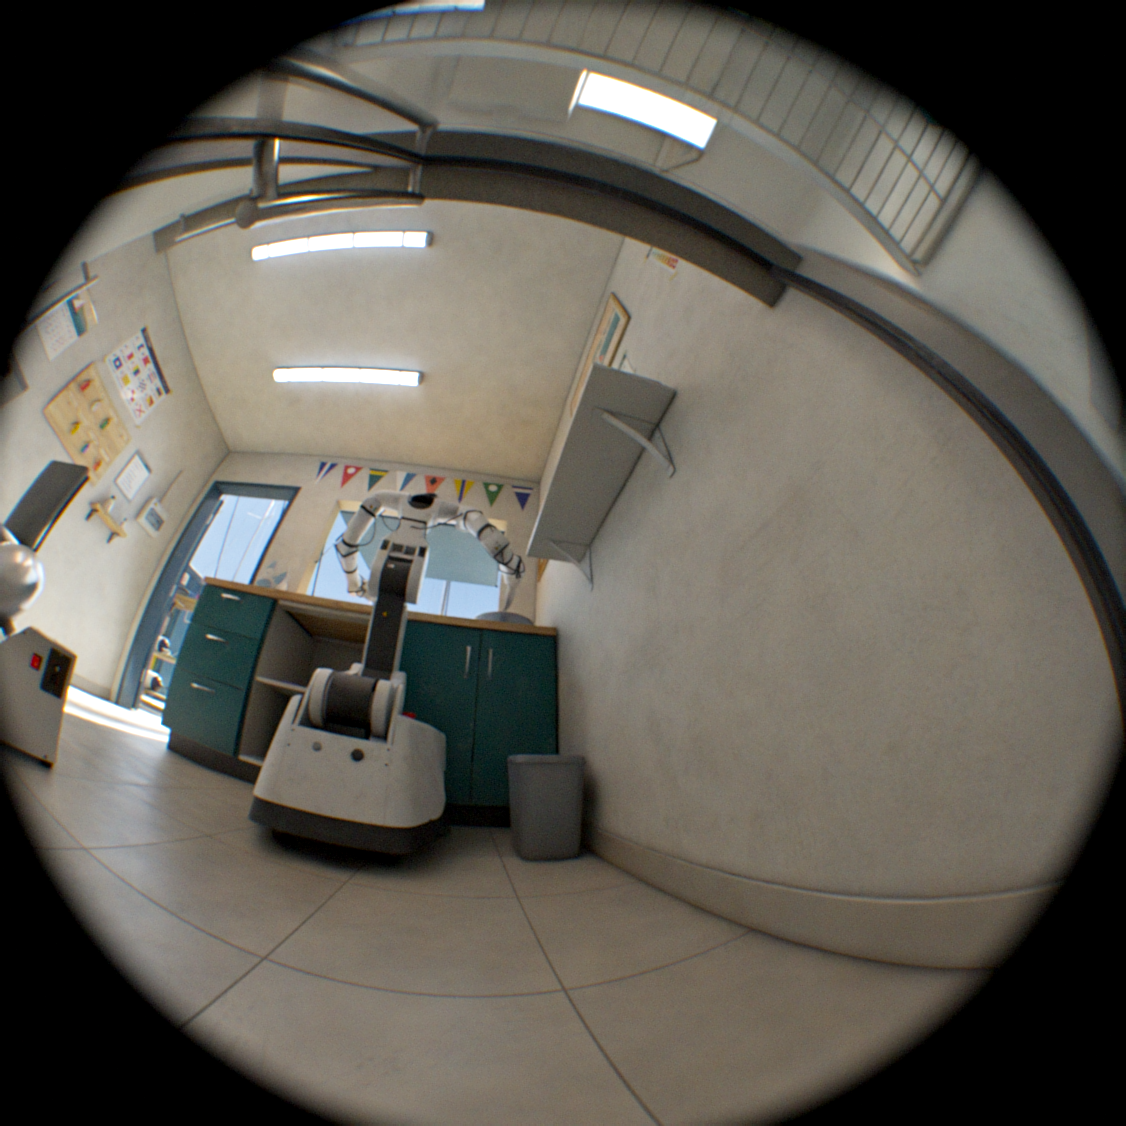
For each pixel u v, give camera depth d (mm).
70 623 607
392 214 1005
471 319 1651
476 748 1206
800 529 373
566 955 258
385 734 717
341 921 249
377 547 2933
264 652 1143
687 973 189
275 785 468
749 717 412
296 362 1666
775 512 420
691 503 642
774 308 388
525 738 1278
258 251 876
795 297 338
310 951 159
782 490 408
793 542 384
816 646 328
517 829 775
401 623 1152
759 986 132
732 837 367
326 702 654
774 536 420
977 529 146
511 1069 68
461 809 1115
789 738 335
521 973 215
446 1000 148
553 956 256
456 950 251
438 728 1206
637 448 880
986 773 97
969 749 122
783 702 360
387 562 1177
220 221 139
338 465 2432
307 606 1299
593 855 741
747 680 433
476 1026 117
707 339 592
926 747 165
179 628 3450
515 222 1154
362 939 223
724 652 495
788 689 357
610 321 1308
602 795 825
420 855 643
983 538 140
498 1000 161
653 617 740
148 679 1870
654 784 604
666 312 784
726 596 511
